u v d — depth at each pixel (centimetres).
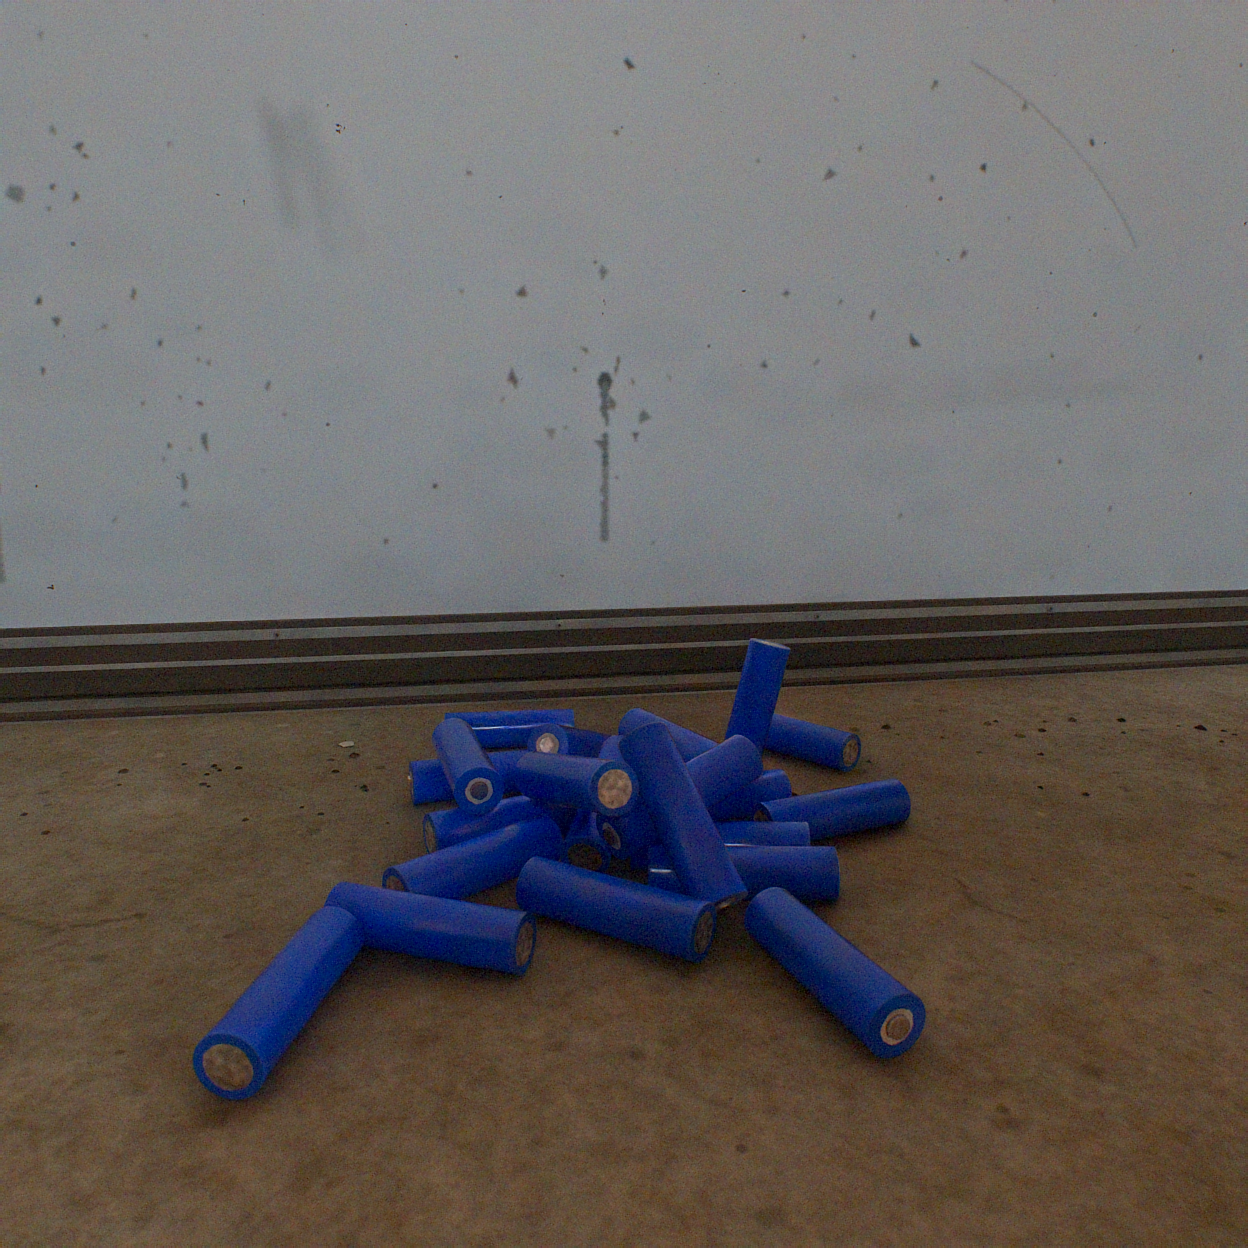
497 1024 26.2
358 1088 23.6
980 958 29.4
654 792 32.0
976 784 43.8
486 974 28.6
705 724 52.6
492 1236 19.2
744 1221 19.6
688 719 53.5
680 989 27.9
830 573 61.4
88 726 51.8
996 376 60.8
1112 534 64.4
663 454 58.1
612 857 36.5
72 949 29.7
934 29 56.0
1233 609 66.8
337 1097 23.3
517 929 28.0
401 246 53.4
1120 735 50.6
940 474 61.4
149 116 50.0
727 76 54.6
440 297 54.3
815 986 26.4
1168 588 65.9
